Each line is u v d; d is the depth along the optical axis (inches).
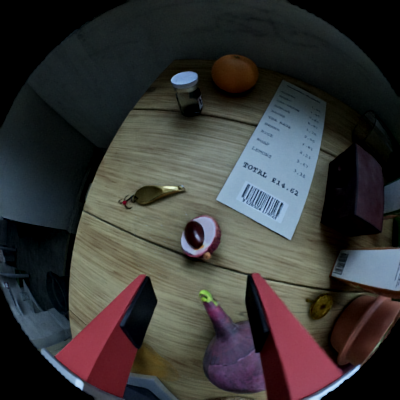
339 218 4.00
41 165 19.41
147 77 11.44
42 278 35.10
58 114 18.70
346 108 6.29
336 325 3.86
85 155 32.00
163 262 5.44
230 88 5.96
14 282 26.19
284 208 5.42
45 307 32.33
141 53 8.27
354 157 3.69
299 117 6.22
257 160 5.87
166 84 7.36
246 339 3.03
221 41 6.65
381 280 1.97
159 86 7.38
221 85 6.00
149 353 4.61
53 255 36.49
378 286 1.99
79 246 5.83
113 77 11.24
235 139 6.17
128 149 6.54
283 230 5.26
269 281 5.02
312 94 6.58
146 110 6.99
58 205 27.18
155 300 2.80
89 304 5.23
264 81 6.91
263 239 5.33
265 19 3.66
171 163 6.17
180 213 5.74
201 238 4.51
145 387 3.64
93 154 34.71
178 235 5.59
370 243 4.71
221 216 5.61
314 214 5.32
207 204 5.73
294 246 5.17
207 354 3.22
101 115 19.49
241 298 4.97
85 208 6.17
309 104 6.37
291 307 4.69
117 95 14.49
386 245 4.47
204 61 7.71
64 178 27.34
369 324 2.05
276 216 5.39
